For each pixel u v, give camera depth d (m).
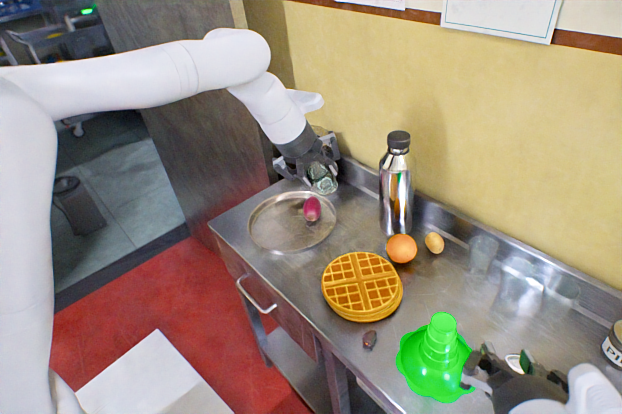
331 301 0.849
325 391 1.406
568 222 0.776
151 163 3.132
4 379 0.467
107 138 3.562
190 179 1.889
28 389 0.493
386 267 0.909
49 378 0.580
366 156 1.166
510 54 0.705
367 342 0.791
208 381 1.670
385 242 1.024
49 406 0.530
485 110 0.797
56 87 0.427
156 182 2.910
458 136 0.878
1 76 0.392
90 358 1.817
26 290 0.430
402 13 0.836
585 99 0.648
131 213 2.646
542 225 0.824
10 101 0.341
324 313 0.875
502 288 0.877
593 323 0.790
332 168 0.803
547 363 0.738
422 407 0.701
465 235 0.969
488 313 0.832
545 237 0.832
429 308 0.856
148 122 1.878
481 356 0.491
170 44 0.490
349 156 1.232
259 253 1.041
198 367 1.724
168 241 2.387
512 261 0.895
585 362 0.732
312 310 0.884
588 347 0.753
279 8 1.144
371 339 0.793
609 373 0.712
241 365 1.710
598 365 0.725
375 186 1.155
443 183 0.982
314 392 1.407
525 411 0.355
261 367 1.693
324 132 1.135
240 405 1.577
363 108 1.075
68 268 2.297
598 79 0.620
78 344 1.883
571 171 0.723
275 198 1.197
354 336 0.823
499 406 0.393
